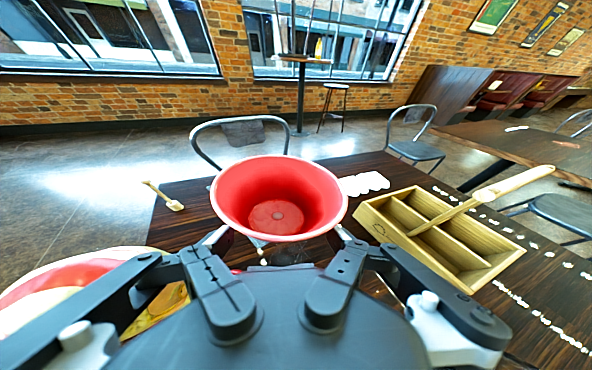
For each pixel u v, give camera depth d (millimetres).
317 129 2525
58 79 1684
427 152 1309
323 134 2546
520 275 280
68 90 1777
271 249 289
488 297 250
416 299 64
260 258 276
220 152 1902
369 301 56
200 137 2187
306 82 2569
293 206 217
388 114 3780
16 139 1849
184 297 109
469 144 801
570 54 4446
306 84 2606
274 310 51
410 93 3551
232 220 103
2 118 1773
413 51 2801
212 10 1681
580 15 3458
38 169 1459
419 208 372
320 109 3082
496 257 260
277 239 100
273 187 194
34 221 1050
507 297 252
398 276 92
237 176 144
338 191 145
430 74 3117
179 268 81
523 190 1670
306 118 3129
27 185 1296
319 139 2382
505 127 1019
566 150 768
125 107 2061
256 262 270
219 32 1823
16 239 951
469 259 251
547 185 1774
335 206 141
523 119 4234
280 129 2602
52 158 1604
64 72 1736
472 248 308
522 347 207
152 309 95
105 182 1379
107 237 995
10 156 1587
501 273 281
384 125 3102
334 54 2514
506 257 240
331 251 294
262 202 210
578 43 4186
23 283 69
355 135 2597
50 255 893
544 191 1679
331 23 2198
